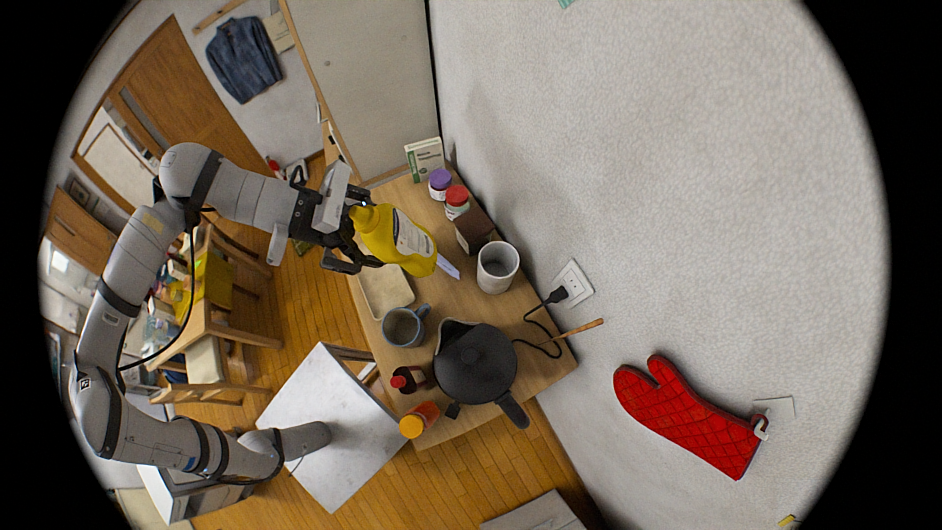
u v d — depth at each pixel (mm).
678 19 77
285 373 1274
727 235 133
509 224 591
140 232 104
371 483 1007
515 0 198
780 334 87
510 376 311
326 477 514
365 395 642
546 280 531
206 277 825
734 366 142
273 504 825
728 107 87
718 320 161
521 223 527
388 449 573
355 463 546
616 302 327
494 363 316
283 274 1575
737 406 133
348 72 431
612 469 524
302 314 1448
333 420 603
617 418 425
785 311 82
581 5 140
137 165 1282
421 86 557
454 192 605
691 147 136
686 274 192
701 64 87
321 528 803
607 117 206
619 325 337
